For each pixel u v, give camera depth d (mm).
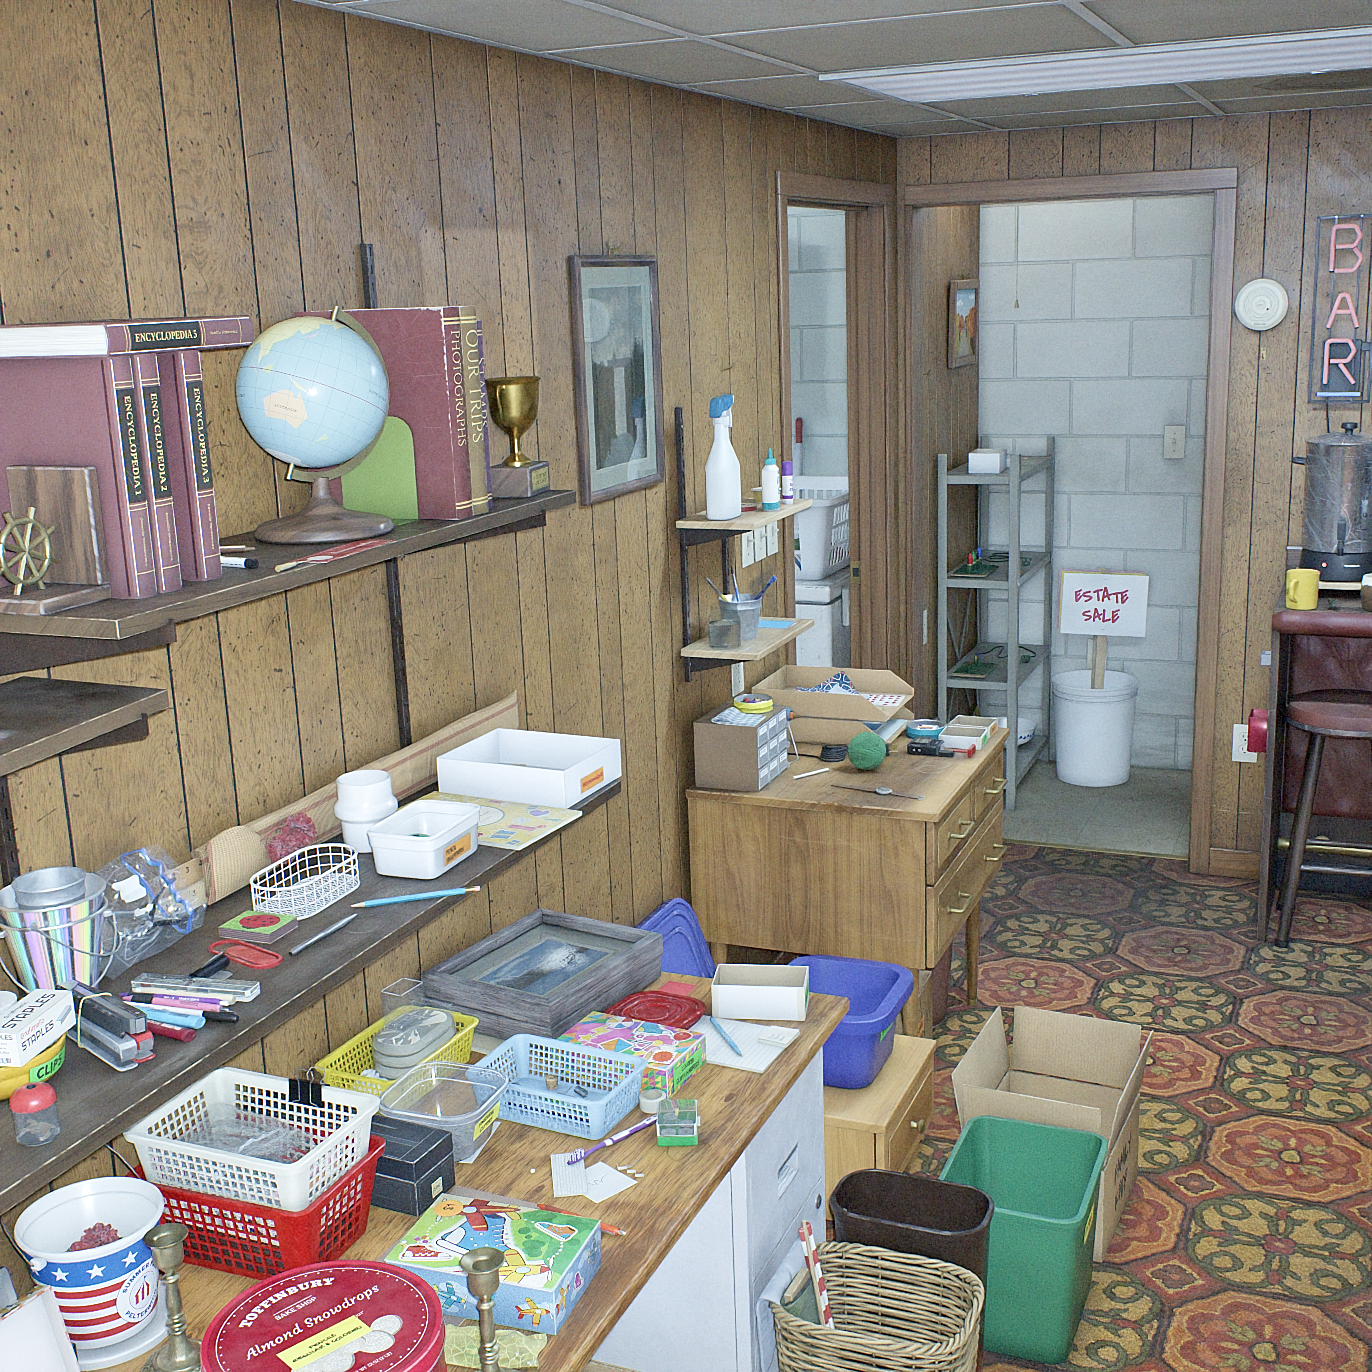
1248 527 4759
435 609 2677
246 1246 2013
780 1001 2652
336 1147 2167
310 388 2015
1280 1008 4114
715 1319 2523
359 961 1959
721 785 3644
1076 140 4694
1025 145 4751
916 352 5053
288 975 1905
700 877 3702
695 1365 2558
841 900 3578
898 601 5214
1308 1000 4153
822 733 3948
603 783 2575
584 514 3150
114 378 1682
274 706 2303
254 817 2277
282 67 2233
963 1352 2330
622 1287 1968
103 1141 1576
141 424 1722
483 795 2530
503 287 2815
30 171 1838
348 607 2452
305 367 2014
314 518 2103
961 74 3300
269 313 2240
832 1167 3232
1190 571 5890
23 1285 1931
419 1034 2473
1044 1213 3046
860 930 3577
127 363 1695
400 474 2247
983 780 3853
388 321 2203
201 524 1818
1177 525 5870
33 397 1723
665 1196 2160
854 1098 3267
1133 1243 3149
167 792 2110
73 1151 1540
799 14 2536
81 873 1843
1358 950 4441
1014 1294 2793
